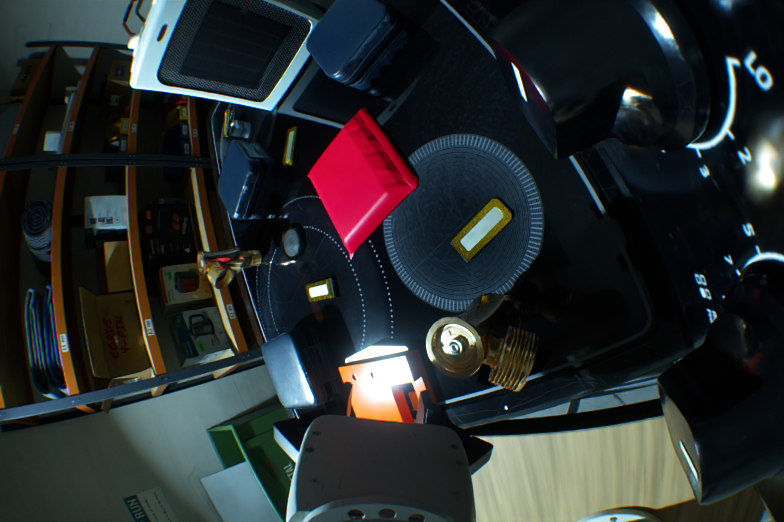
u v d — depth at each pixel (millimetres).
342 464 138
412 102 296
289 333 372
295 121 407
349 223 337
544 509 263
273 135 442
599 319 217
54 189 1186
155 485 1089
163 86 284
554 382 240
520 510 280
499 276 264
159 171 1953
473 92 258
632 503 205
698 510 156
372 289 348
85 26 940
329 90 363
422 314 313
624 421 222
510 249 256
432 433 185
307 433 168
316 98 378
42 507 421
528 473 275
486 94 252
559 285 235
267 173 422
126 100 1511
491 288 269
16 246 863
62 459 714
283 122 425
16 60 578
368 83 317
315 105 380
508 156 248
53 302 786
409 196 309
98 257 1218
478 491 311
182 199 1754
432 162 291
